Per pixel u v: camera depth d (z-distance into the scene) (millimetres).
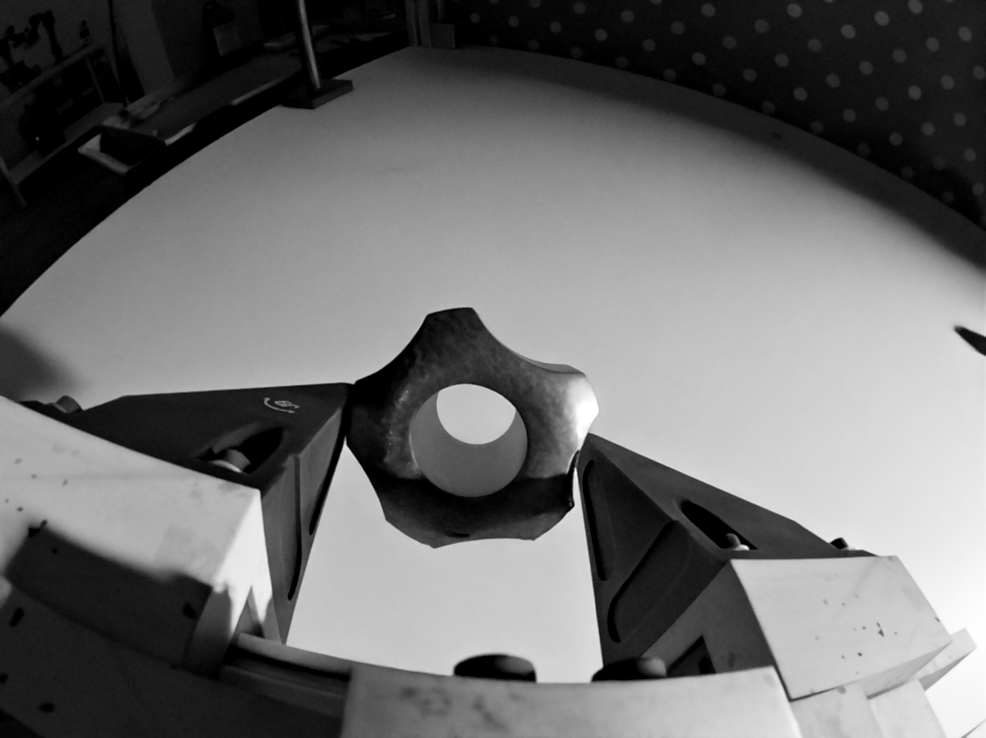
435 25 506
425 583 149
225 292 240
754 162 338
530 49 511
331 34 918
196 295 239
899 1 237
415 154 329
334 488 171
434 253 254
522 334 218
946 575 132
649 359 208
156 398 58
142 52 1579
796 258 258
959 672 103
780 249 263
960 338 219
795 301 234
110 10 1352
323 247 261
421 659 133
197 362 209
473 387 200
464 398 196
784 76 373
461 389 199
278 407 73
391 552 156
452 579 150
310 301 233
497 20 498
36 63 2440
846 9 280
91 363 209
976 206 314
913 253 274
